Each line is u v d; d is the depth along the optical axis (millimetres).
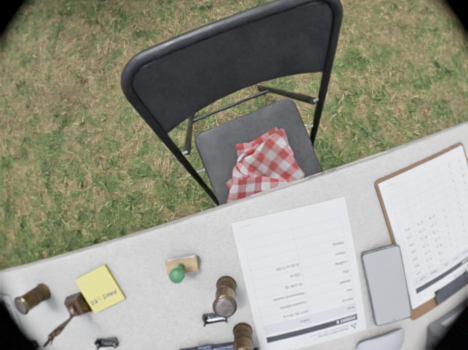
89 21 1165
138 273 425
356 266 425
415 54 1165
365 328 425
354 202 425
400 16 1165
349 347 425
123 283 425
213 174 715
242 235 425
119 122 1165
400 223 421
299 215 425
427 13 1165
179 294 425
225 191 715
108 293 419
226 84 511
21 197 1165
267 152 685
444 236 421
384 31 1165
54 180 1165
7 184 1165
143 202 1165
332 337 425
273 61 495
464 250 421
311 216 425
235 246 425
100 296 419
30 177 1165
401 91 1165
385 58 1165
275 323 425
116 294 419
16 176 1165
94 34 1165
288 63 507
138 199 1165
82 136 1165
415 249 421
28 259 1165
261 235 425
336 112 1165
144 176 1165
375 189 424
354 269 425
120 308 425
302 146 715
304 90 1165
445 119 1165
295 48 474
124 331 425
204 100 523
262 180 690
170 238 425
